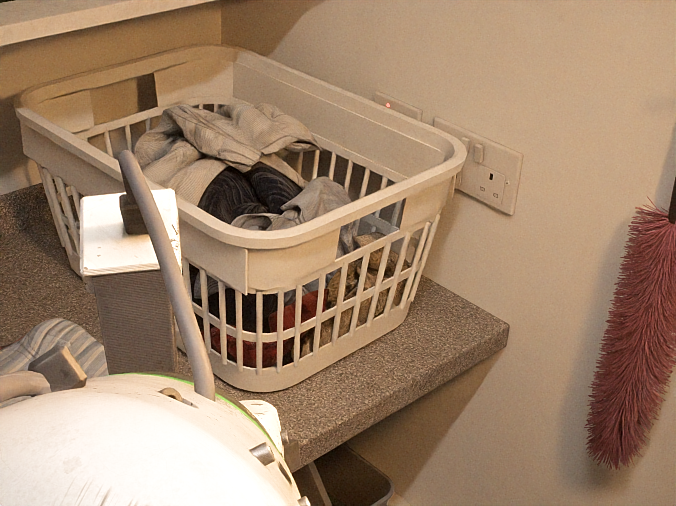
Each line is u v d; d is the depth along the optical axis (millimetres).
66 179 1280
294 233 1049
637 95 1115
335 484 1646
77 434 190
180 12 1568
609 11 1106
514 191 1279
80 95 1392
